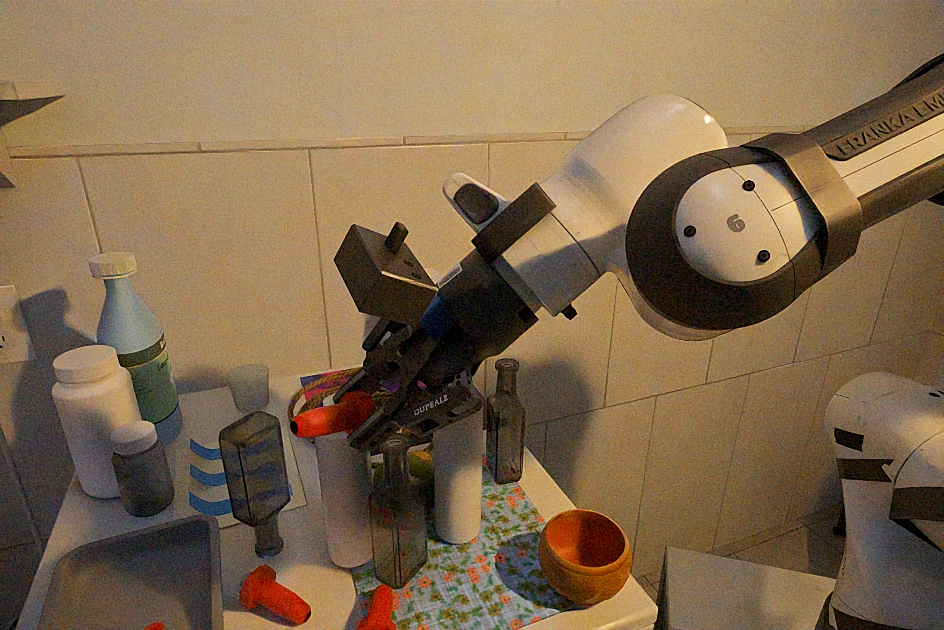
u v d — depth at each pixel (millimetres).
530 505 656
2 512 890
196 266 871
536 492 680
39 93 636
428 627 509
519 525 627
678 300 308
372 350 475
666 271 305
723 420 1510
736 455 1589
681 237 297
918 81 309
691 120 392
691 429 1472
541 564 537
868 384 561
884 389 543
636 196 394
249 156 846
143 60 760
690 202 298
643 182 392
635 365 1311
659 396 1381
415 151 939
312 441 756
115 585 547
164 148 800
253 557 584
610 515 1469
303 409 827
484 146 982
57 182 767
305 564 576
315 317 974
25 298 800
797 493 1786
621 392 1324
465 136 962
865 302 1566
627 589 552
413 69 897
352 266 375
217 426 803
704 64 1100
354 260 375
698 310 306
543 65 976
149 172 804
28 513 814
